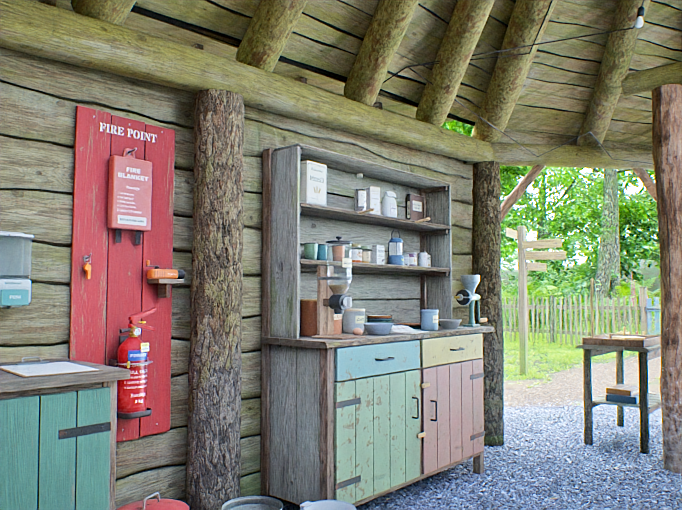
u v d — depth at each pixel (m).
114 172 2.303
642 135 5.146
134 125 2.421
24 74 2.124
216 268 2.489
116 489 2.323
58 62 2.216
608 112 4.272
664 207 3.692
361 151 3.561
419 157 4.015
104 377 1.786
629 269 27.564
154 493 2.231
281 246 2.845
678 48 3.939
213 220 2.490
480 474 3.560
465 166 4.475
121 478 2.356
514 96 3.870
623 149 4.808
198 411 2.451
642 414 4.021
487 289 4.316
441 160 4.223
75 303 2.210
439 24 3.250
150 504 2.212
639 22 3.077
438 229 3.797
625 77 3.897
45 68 2.180
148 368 2.425
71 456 1.722
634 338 4.367
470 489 3.291
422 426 3.104
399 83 3.669
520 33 3.294
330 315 2.873
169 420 2.487
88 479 1.757
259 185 2.943
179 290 2.580
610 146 5.134
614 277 21.513
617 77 3.853
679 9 3.548
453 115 4.350
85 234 2.250
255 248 2.904
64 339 2.200
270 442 2.834
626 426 4.821
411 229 3.798
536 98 4.343
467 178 4.548
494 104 3.974
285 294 2.811
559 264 21.936
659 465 3.717
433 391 3.177
